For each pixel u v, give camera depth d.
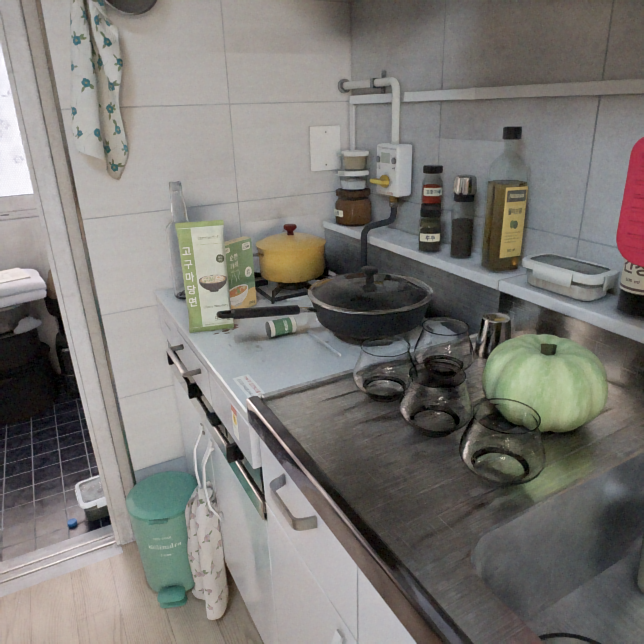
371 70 1.381
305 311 1.003
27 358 2.330
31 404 2.345
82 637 1.348
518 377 0.675
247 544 1.083
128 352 1.418
